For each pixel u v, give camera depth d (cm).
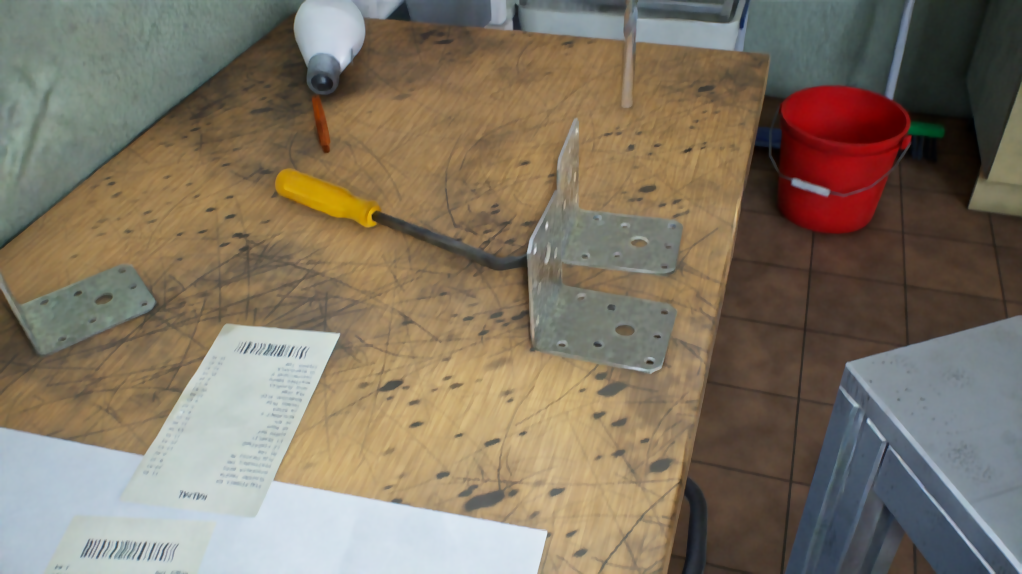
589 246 53.3
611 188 58.5
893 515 42.0
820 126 209.6
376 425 43.2
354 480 40.6
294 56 77.2
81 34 60.8
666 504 38.8
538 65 73.5
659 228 54.4
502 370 45.7
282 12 84.3
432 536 38.0
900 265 191.8
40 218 59.0
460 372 45.8
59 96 59.9
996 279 186.6
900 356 43.0
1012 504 36.0
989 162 193.1
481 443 42.0
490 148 63.3
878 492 42.8
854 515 45.1
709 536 140.8
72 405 45.1
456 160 62.2
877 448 41.7
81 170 63.0
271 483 40.6
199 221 57.8
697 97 67.9
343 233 55.9
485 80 71.8
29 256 55.6
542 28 135.5
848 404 43.4
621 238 53.8
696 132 63.8
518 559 36.9
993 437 38.8
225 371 46.5
